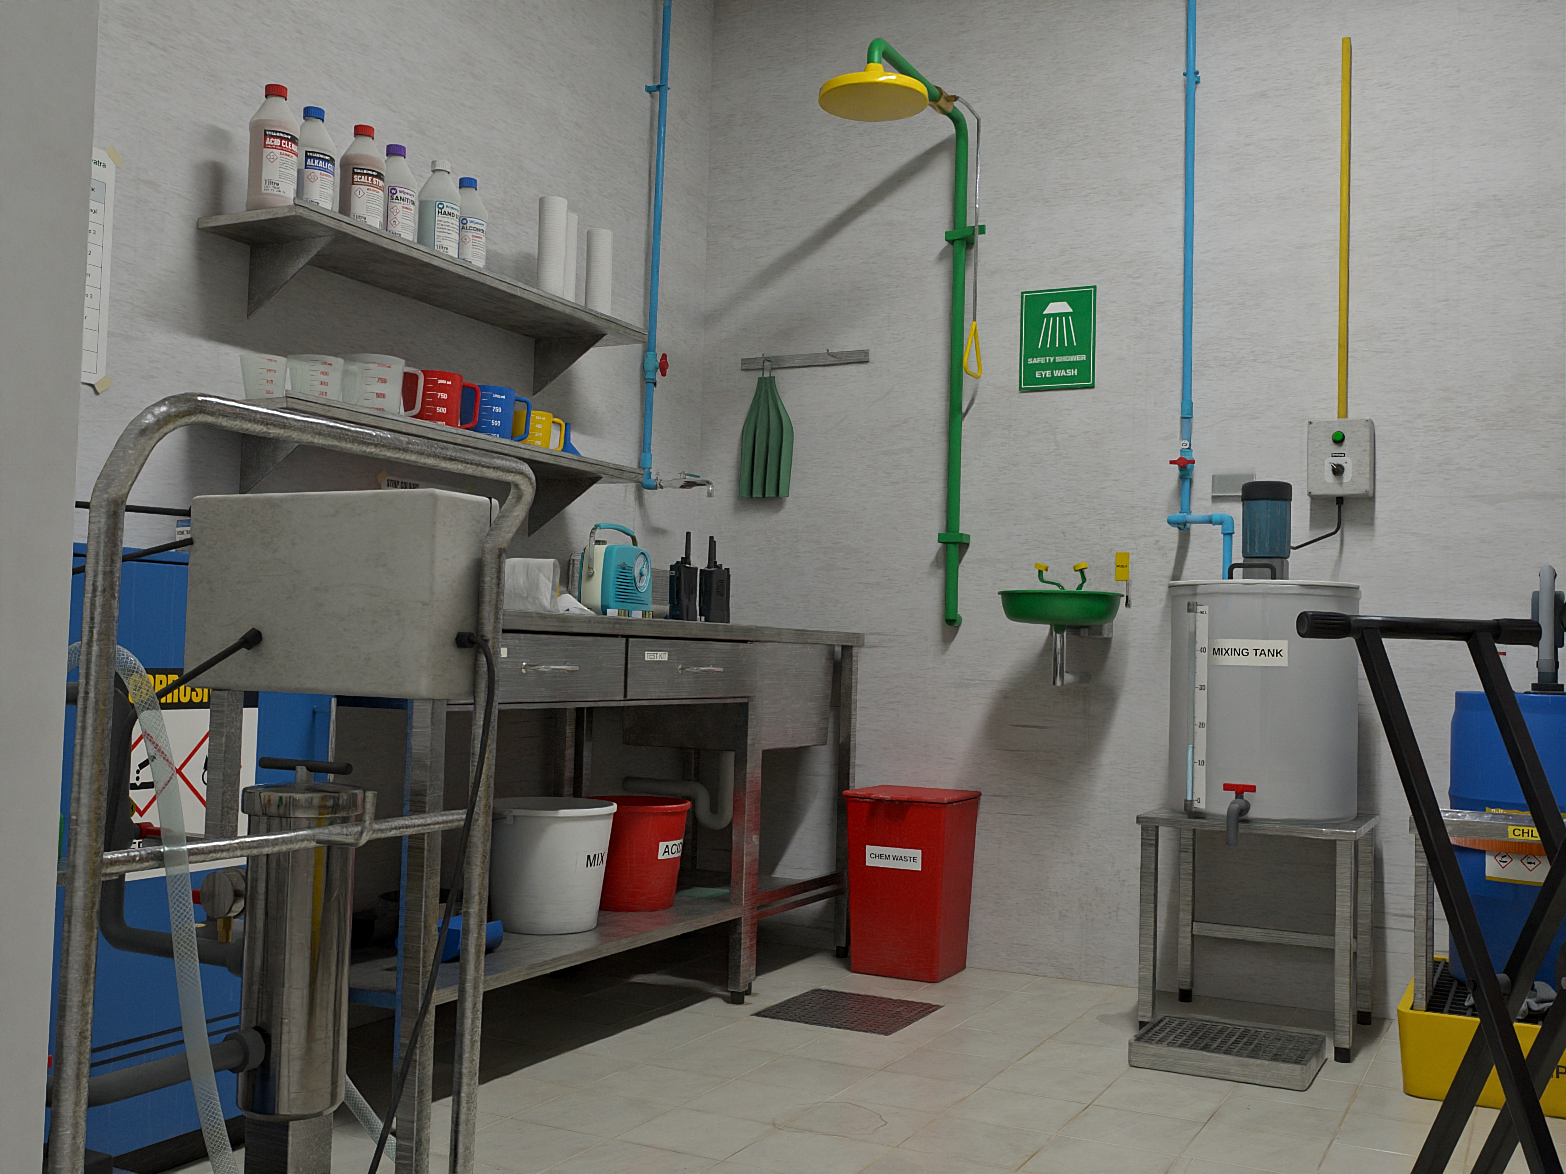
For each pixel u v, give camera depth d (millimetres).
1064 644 3656
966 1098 2777
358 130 2985
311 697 2473
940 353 4099
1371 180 3626
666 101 4132
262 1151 1498
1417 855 2894
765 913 3637
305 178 2861
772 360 4320
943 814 3748
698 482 4012
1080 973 3838
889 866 3806
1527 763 1941
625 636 3324
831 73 4293
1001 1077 2923
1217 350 3768
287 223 2737
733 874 3486
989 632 3995
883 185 4202
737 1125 2580
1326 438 3565
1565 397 3415
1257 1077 2917
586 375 3906
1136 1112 2720
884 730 4114
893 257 4177
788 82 4354
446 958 2747
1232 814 3100
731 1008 3430
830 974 3828
